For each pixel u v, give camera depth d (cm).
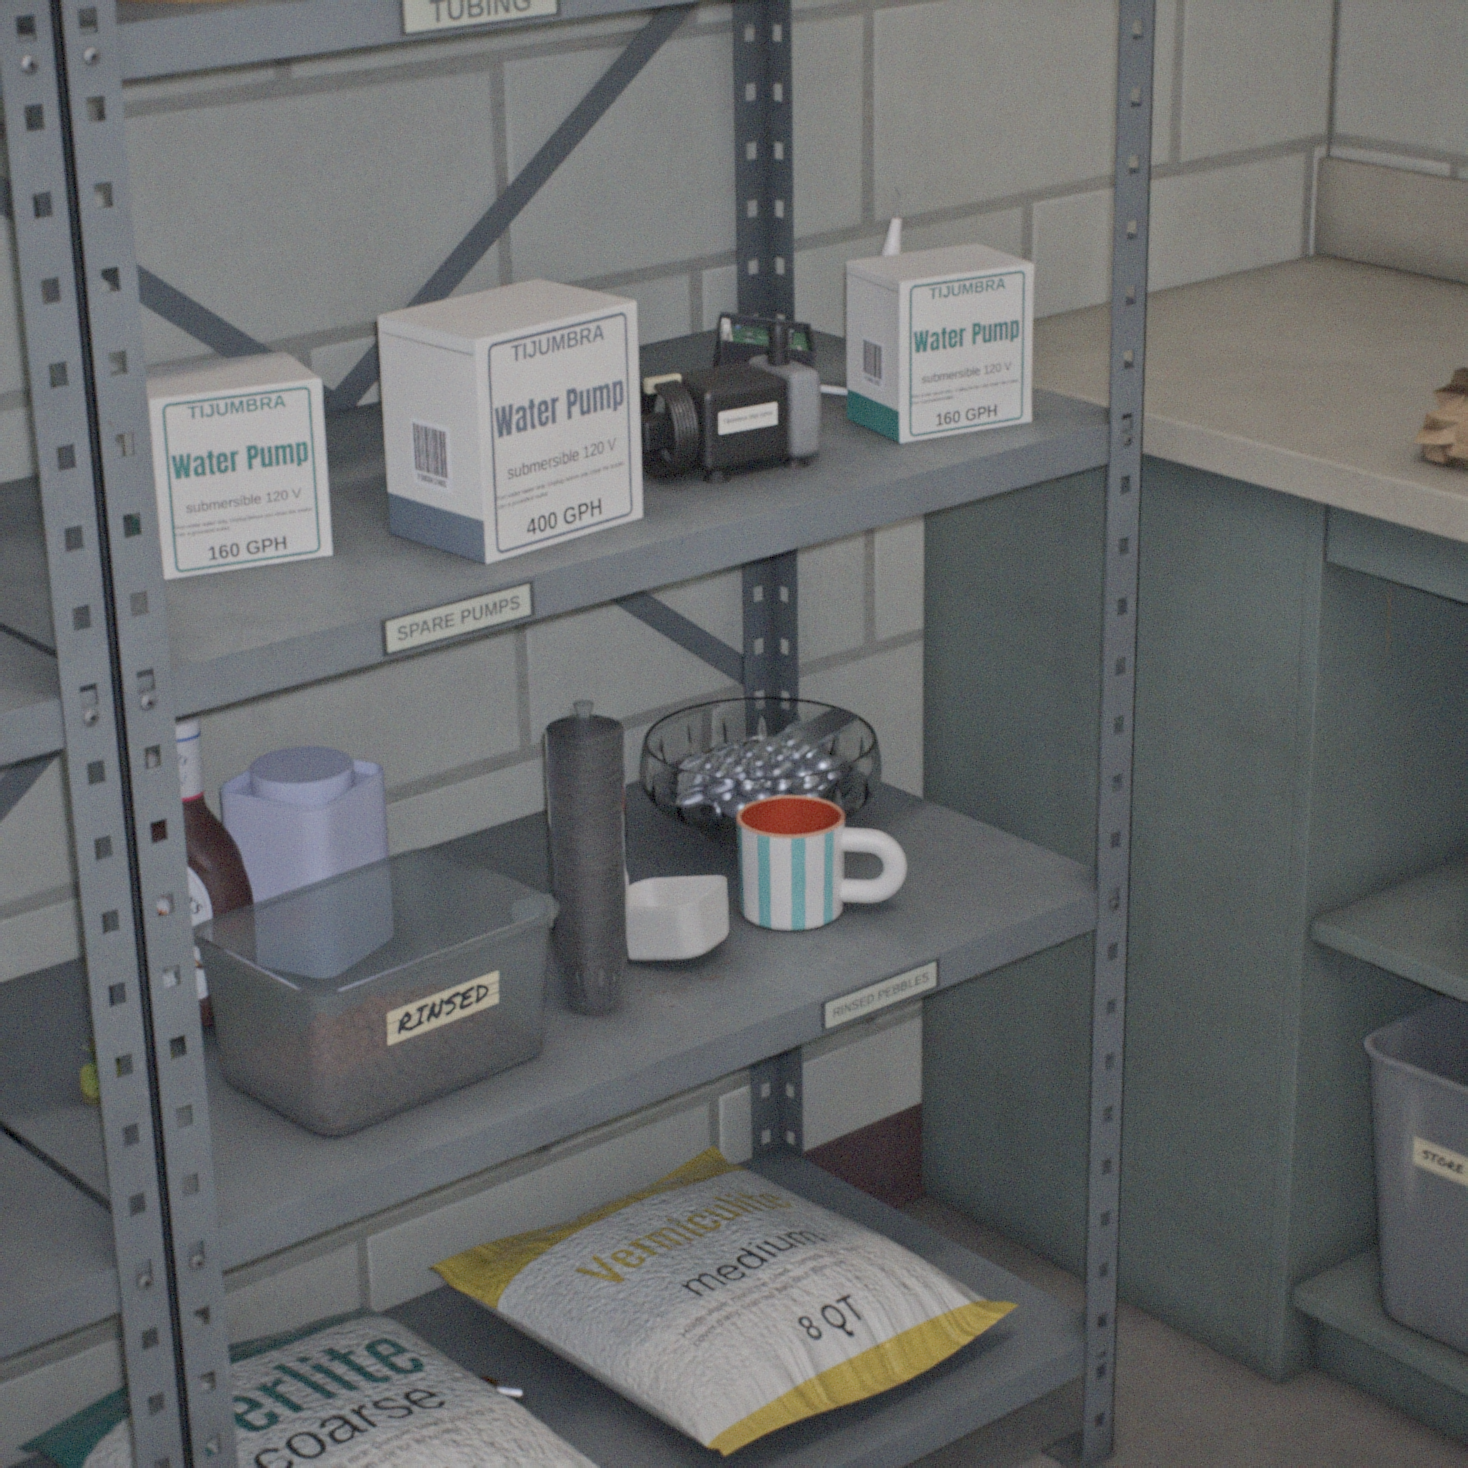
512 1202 296.9
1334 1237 297.2
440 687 275.5
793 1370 266.0
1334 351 295.3
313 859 248.9
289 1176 222.7
